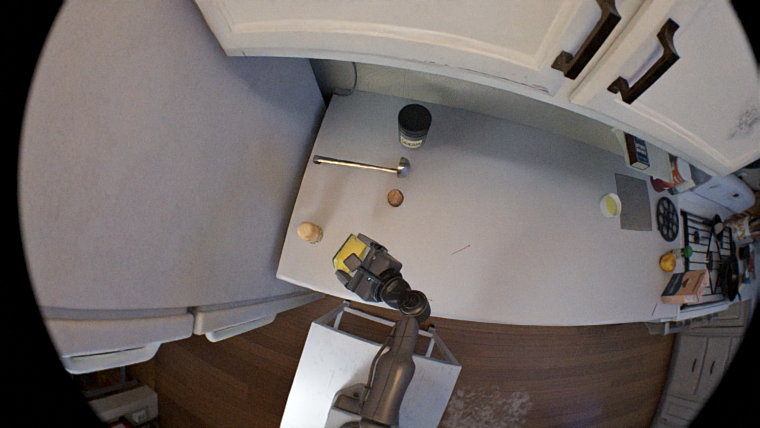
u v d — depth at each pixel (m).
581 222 0.717
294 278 0.657
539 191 0.749
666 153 0.618
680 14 0.100
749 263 0.562
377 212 0.722
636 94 0.176
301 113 0.710
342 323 1.424
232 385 1.222
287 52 0.310
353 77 0.794
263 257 0.629
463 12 0.202
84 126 0.137
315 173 0.755
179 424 1.011
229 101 0.396
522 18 0.189
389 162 0.770
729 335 0.626
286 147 0.666
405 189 0.744
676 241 0.686
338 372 0.732
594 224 0.715
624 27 0.160
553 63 0.215
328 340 0.770
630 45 0.161
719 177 0.532
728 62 0.099
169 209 0.297
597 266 0.669
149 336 0.238
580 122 0.724
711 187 0.588
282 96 0.581
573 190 0.752
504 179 0.760
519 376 1.300
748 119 0.124
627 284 0.644
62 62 0.087
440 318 1.444
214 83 0.345
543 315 0.627
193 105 0.311
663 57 0.129
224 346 1.316
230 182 0.451
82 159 0.141
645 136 0.283
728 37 0.080
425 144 0.791
